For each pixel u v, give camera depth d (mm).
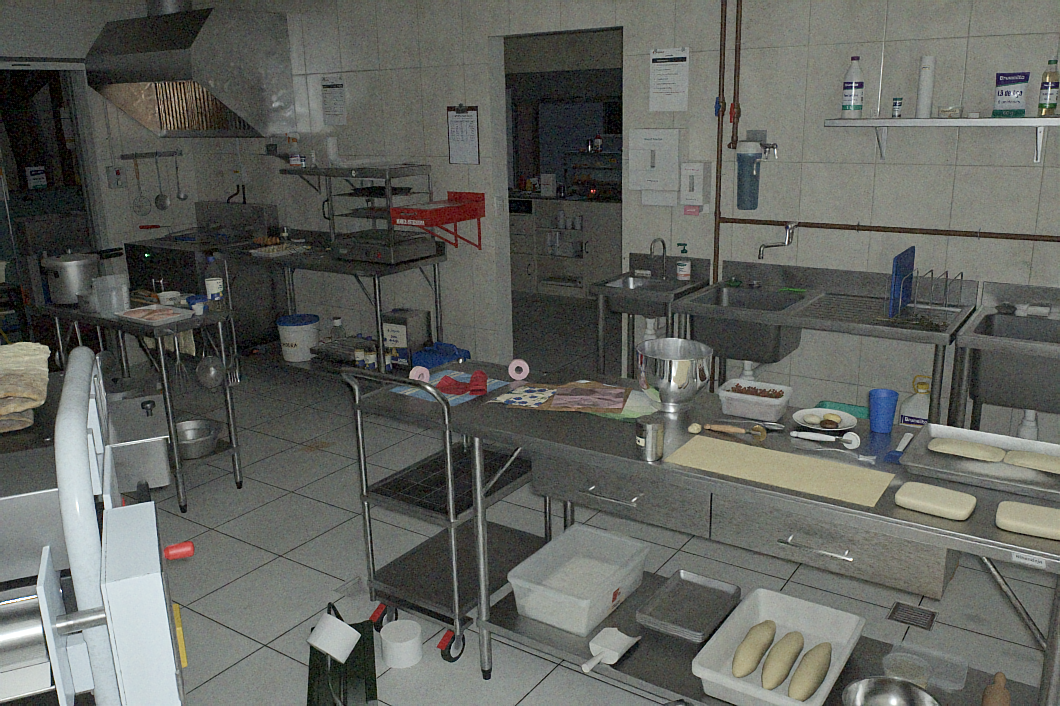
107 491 1230
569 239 8738
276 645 3005
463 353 5204
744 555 3523
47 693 1282
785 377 4381
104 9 5917
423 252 5254
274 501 4116
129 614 1040
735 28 4114
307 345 5646
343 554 3611
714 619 2611
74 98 5922
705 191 4315
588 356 6342
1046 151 3528
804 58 3971
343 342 5712
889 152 3863
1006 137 3596
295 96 5856
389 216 4979
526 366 3028
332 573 3465
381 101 5443
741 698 2292
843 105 3799
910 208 3868
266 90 5673
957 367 3837
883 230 3920
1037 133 3419
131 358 6426
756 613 2678
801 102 4025
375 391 2927
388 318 5388
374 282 4989
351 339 5788
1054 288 3609
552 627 2686
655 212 4570
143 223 6362
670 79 4349
